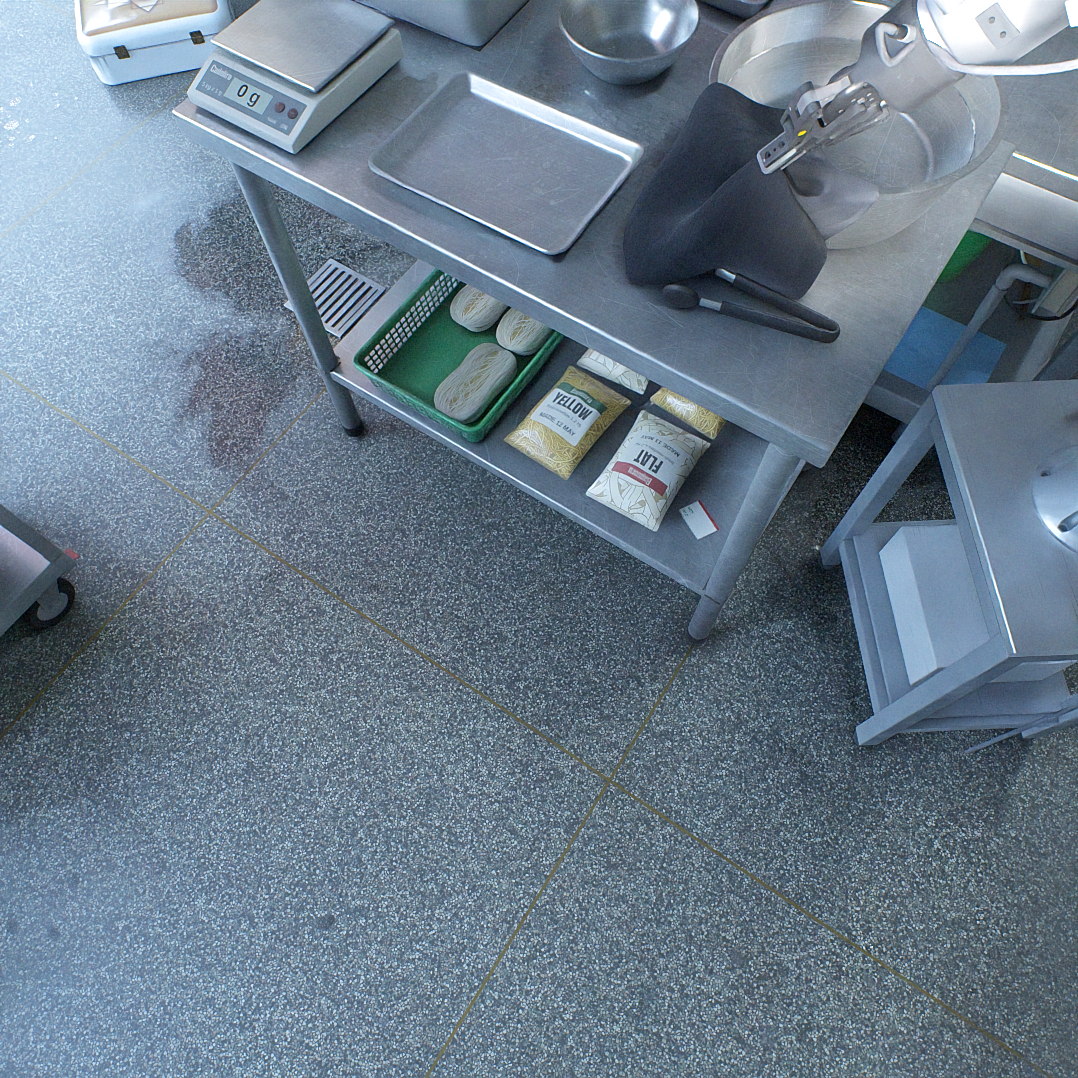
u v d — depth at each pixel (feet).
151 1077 3.988
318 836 4.444
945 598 4.086
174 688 4.804
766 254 2.645
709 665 4.807
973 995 4.074
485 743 4.639
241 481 5.385
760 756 4.582
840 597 4.971
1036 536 3.184
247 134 3.261
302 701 4.759
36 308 6.031
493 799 4.509
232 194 6.486
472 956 4.186
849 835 4.399
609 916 4.253
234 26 3.269
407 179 3.138
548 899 4.292
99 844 4.446
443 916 4.266
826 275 2.907
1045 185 3.453
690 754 4.593
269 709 4.742
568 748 4.619
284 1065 4.000
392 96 3.342
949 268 5.112
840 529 4.669
